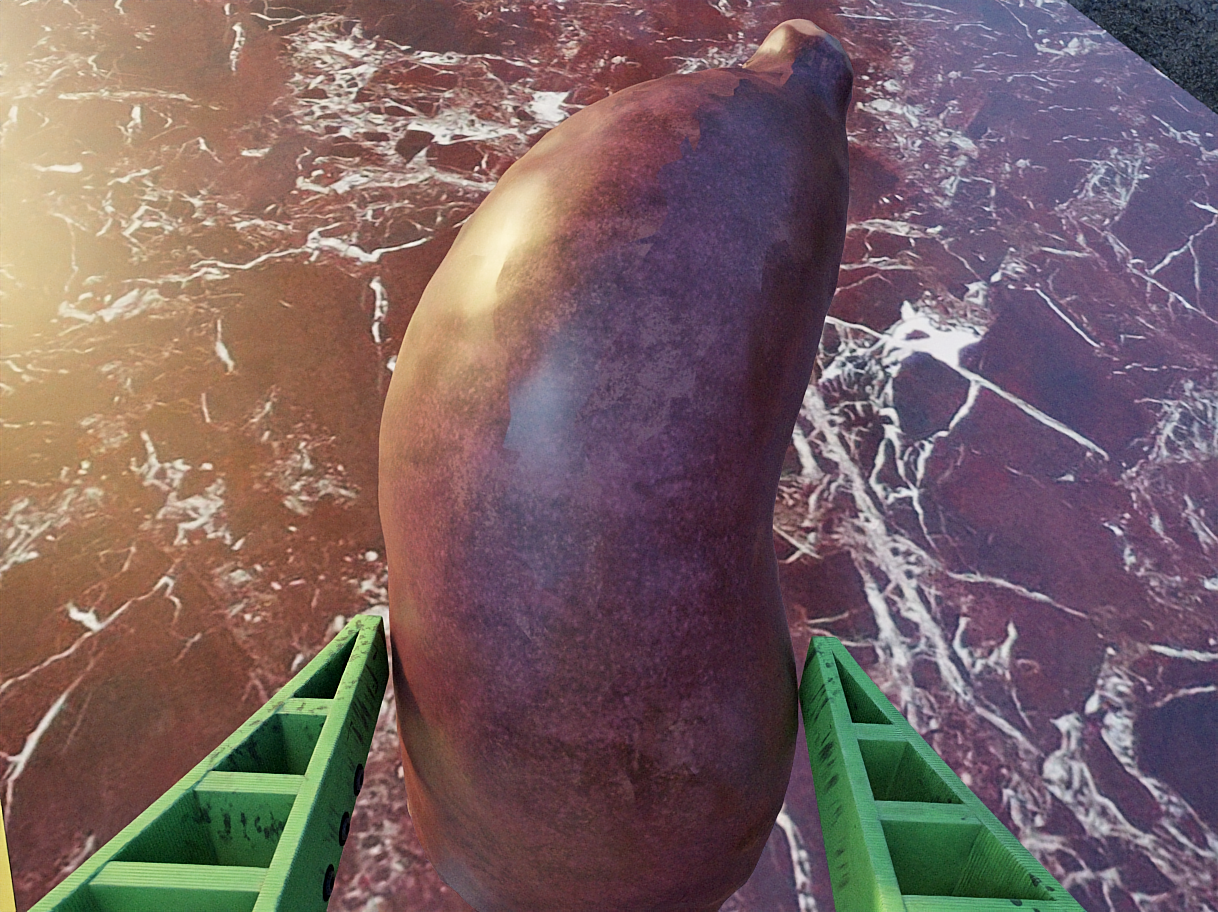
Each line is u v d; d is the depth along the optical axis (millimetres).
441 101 396
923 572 281
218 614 258
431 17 431
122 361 306
